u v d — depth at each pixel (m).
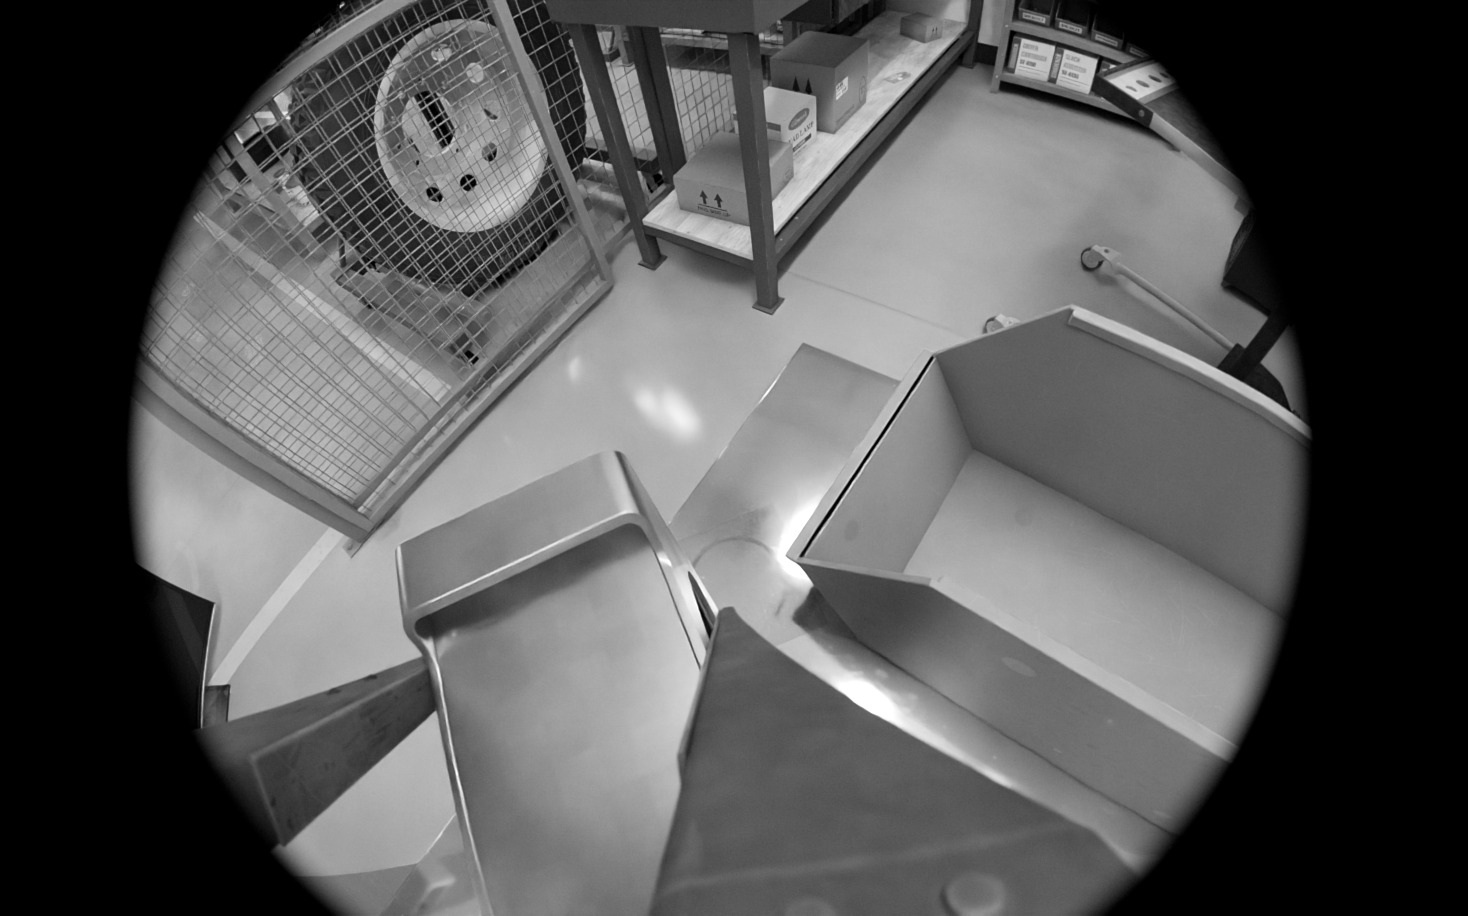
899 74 1.995
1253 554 0.220
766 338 1.635
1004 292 1.591
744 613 0.286
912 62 2.043
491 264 1.825
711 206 1.622
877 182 1.952
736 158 1.606
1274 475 0.183
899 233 1.789
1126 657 0.240
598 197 2.171
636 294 1.825
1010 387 0.254
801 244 1.829
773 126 1.629
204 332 2.267
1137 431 0.222
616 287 1.860
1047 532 0.278
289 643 1.351
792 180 1.702
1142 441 0.224
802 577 0.291
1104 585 0.259
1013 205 1.790
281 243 2.537
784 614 0.283
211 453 1.018
